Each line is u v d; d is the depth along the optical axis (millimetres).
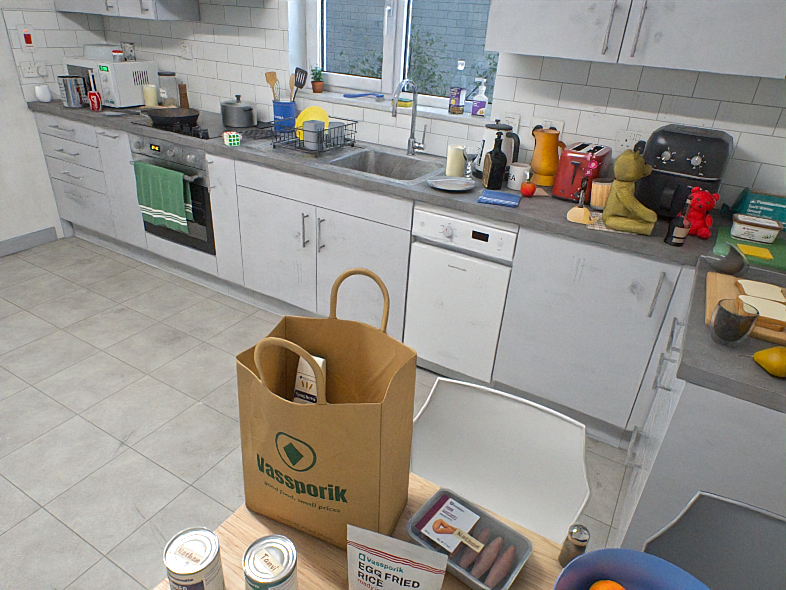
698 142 1803
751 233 1771
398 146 2771
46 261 3385
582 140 2302
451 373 2523
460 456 1270
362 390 949
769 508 1154
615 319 1923
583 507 1141
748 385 1078
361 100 2808
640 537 1353
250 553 752
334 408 711
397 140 2760
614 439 2186
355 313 2572
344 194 2331
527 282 2044
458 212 2089
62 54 3386
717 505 957
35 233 3549
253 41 2985
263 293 2863
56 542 1670
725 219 2022
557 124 2320
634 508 1345
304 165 2355
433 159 2578
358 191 2286
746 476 1153
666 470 1245
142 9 2845
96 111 3127
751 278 1546
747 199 1938
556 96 2287
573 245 1897
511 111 2408
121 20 3452
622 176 1767
